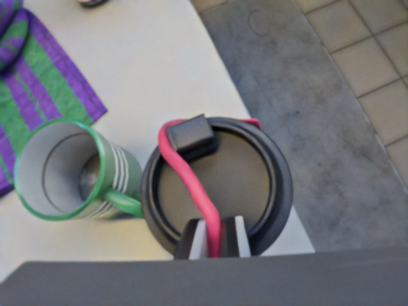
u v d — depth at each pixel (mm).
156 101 316
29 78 338
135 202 215
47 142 239
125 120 317
